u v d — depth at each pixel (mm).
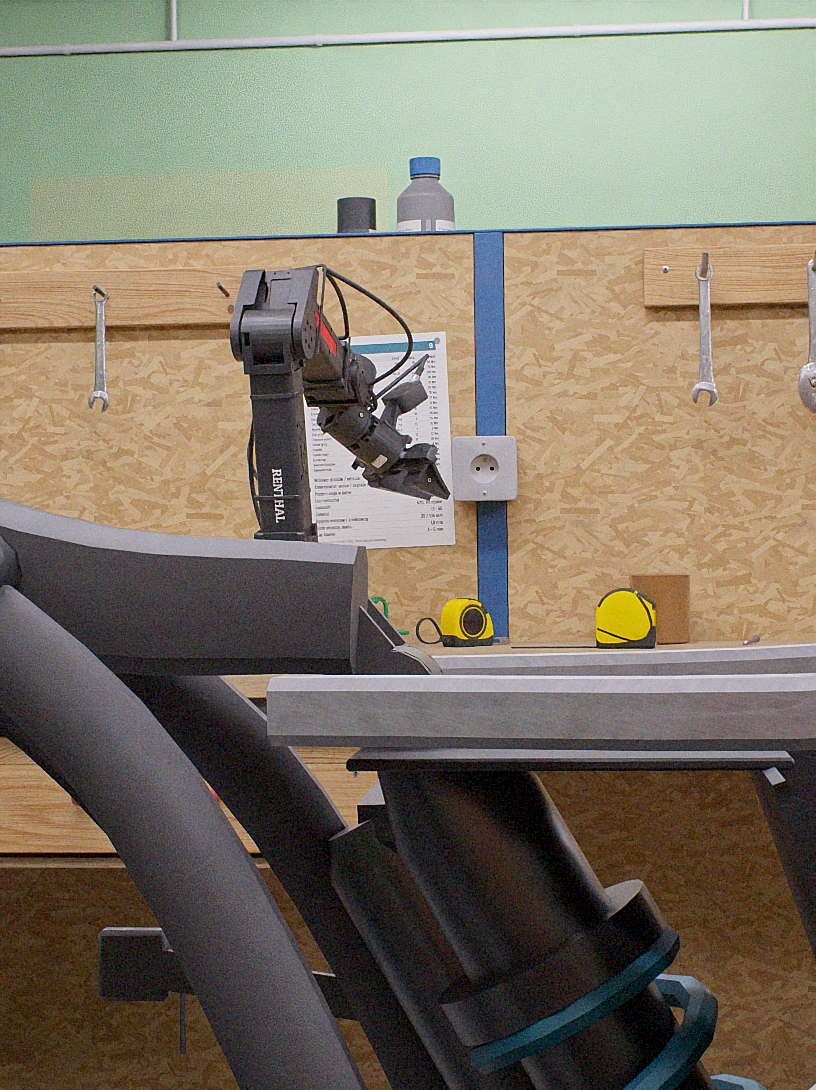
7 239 5605
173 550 669
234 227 5546
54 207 5593
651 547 2797
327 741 622
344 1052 584
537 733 600
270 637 662
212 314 2835
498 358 2814
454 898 677
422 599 2827
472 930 677
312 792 759
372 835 727
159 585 665
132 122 5573
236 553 667
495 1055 667
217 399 2854
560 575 2809
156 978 797
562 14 5464
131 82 5574
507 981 660
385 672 681
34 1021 2877
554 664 732
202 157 5555
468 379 2821
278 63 5536
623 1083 669
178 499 2859
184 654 666
